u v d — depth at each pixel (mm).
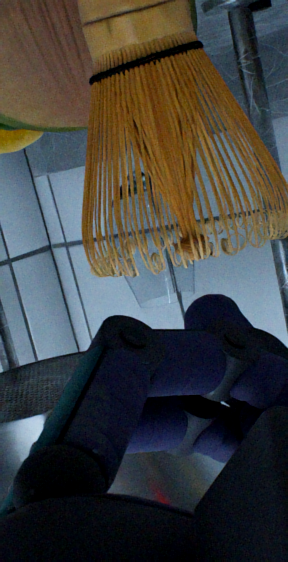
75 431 132
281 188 273
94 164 254
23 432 519
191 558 115
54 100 324
